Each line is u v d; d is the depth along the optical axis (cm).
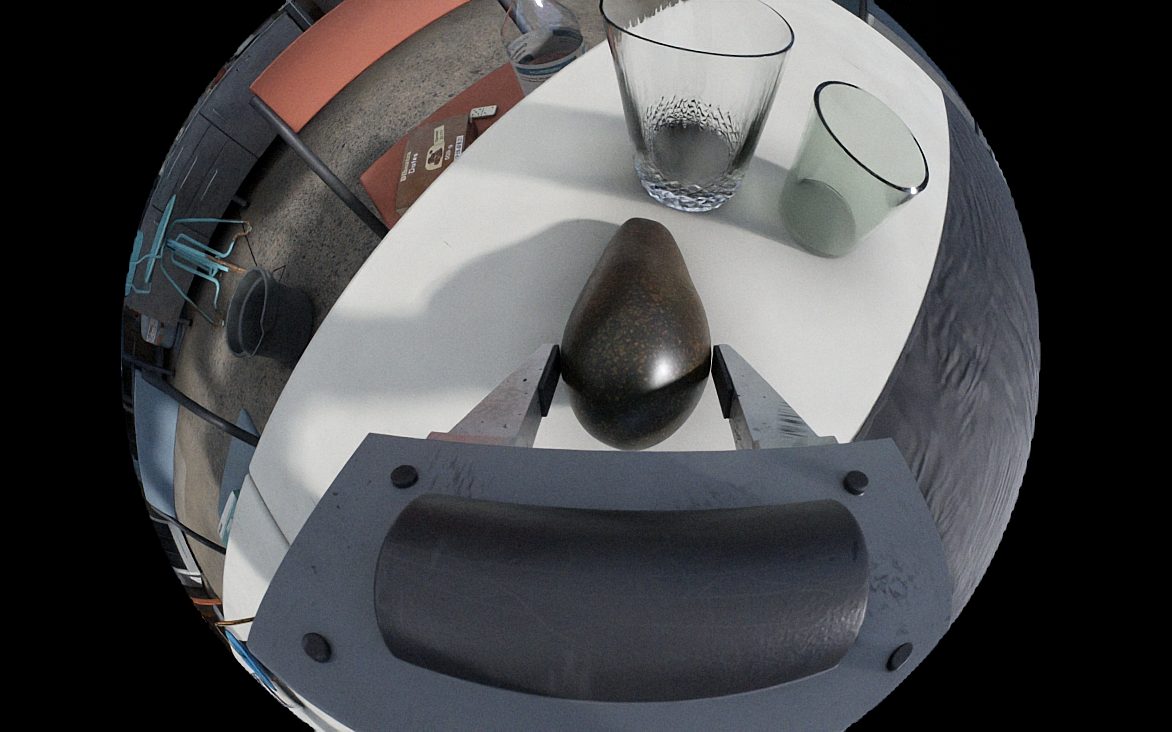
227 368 123.0
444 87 123.7
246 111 94.4
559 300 21.7
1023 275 14.2
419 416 22.0
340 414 23.0
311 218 124.0
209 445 120.8
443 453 8.5
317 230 121.8
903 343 17.9
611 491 7.3
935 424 16.5
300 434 23.5
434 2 38.5
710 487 7.1
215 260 102.7
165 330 122.7
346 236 117.8
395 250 24.2
